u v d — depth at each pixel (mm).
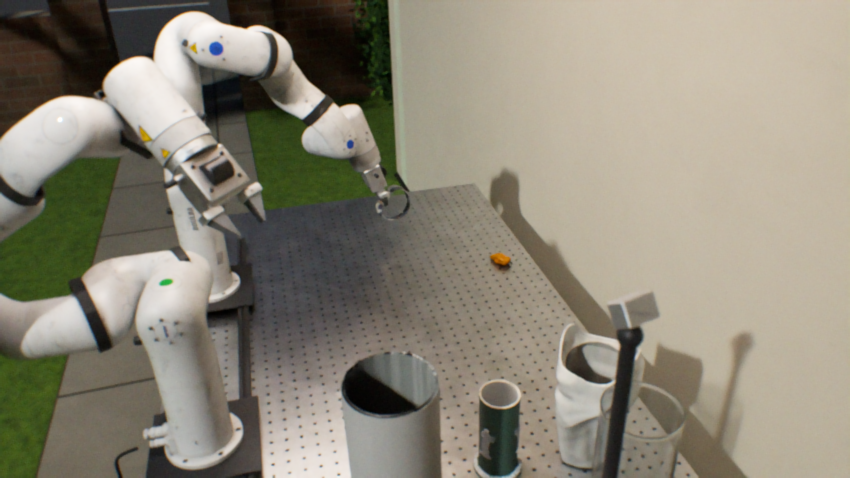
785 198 1108
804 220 1077
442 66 2789
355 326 1464
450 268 1663
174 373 1018
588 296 1846
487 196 2509
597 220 1730
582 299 1884
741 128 1180
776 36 1073
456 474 1106
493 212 1919
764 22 1092
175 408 1054
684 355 1454
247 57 1281
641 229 1538
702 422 1430
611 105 1578
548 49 1843
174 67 1304
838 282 1032
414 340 1417
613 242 1669
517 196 2226
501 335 1425
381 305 1533
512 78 2111
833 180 1012
